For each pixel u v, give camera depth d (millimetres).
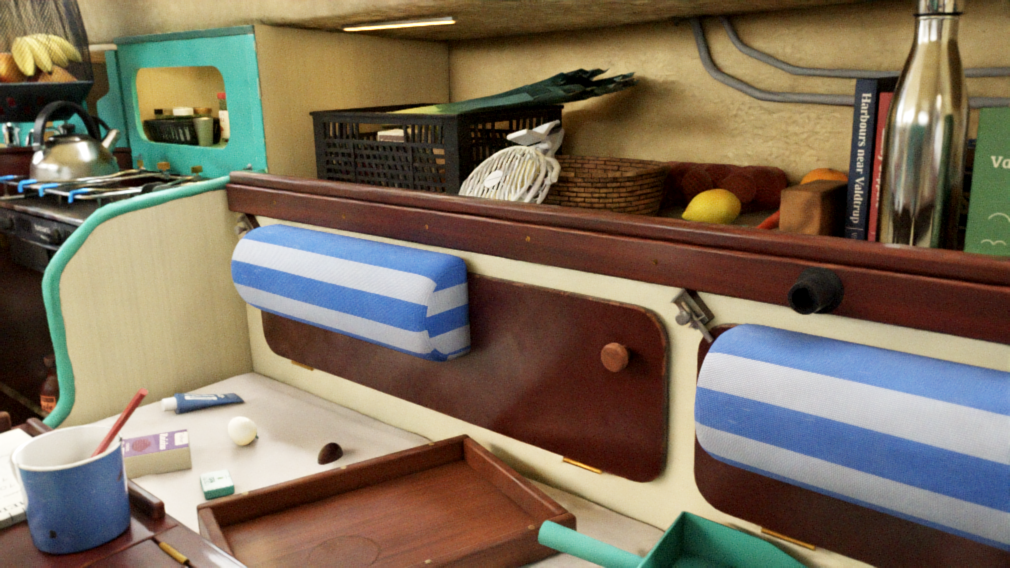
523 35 1779
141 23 1894
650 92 1589
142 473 1204
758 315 909
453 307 1161
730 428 835
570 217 1041
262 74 1578
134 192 1495
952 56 842
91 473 688
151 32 1880
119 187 1739
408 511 1075
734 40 1435
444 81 1925
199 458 1263
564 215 1047
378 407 1406
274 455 1272
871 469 746
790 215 1003
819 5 1326
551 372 1107
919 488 722
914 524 828
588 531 1037
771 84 1418
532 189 1183
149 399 1508
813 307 808
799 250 854
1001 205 808
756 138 1451
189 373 1559
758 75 1430
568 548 914
